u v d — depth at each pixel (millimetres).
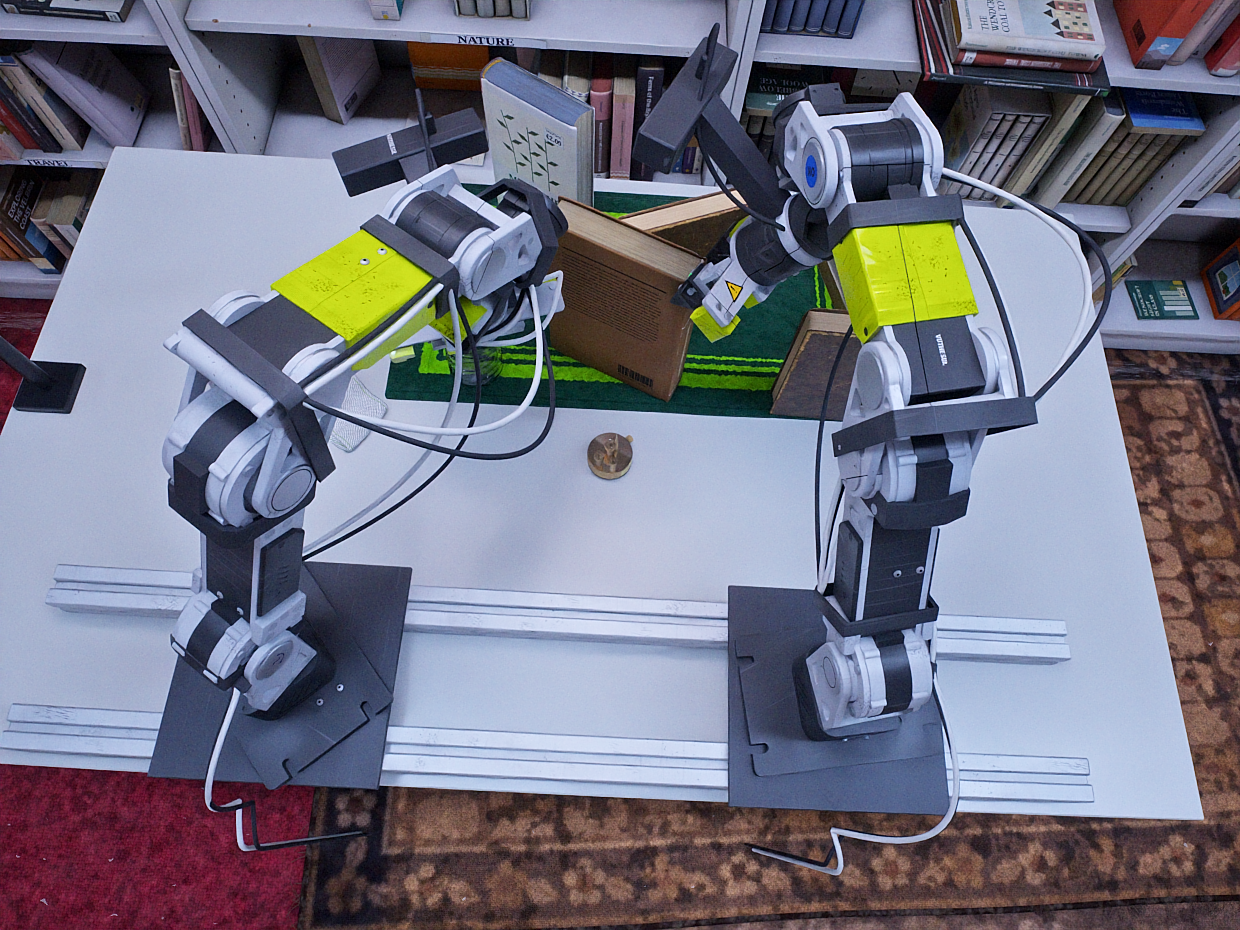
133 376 914
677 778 738
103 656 791
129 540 839
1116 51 1184
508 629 784
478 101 1459
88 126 1380
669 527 877
